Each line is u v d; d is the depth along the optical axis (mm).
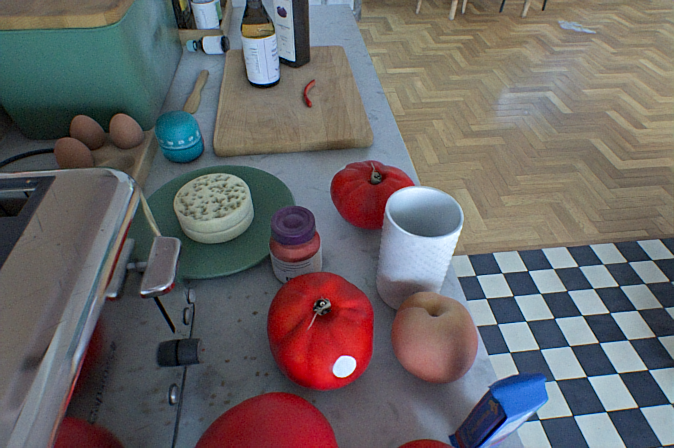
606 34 3380
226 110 667
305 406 298
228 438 268
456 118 2399
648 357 1347
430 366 326
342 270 461
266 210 517
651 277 1583
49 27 512
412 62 2937
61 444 178
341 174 487
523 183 1980
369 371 378
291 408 290
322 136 617
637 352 1359
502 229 1756
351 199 462
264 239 478
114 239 245
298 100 694
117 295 240
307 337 332
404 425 345
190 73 803
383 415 350
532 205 1868
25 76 557
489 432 274
